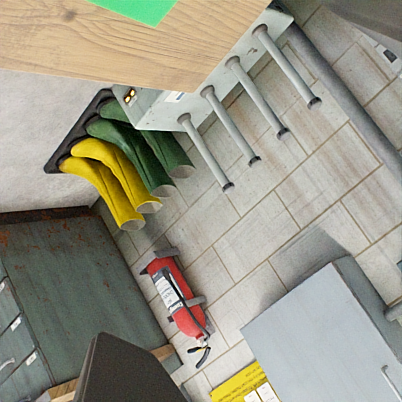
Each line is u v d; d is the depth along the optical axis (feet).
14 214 8.655
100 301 8.556
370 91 6.651
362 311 6.279
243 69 6.705
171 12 2.136
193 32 2.308
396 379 6.081
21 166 7.794
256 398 7.789
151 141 7.632
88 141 7.893
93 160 8.418
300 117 7.244
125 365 0.326
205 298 8.358
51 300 8.020
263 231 7.692
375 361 6.218
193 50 2.412
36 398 7.479
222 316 8.216
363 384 6.321
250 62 7.012
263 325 7.112
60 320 7.906
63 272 8.461
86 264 8.839
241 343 8.030
